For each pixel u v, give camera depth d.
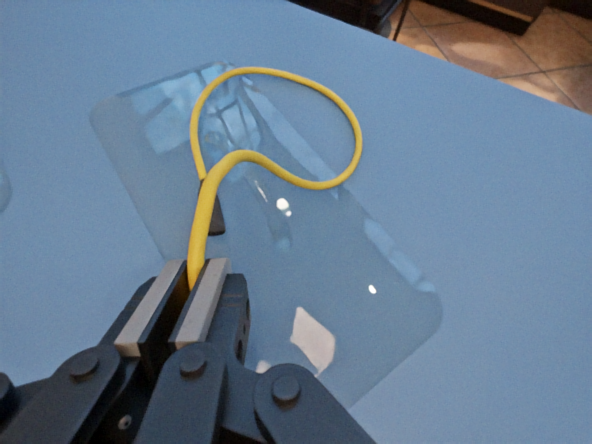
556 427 0.160
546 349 0.178
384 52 0.298
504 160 0.244
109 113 0.236
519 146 0.253
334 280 0.188
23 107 0.232
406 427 0.155
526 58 1.594
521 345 0.178
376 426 0.154
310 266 0.191
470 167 0.238
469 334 0.179
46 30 0.275
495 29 1.699
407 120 0.257
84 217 0.195
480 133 0.256
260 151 0.230
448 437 0.154
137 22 0.290
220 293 0.089
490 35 1.668
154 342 0.073
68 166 0.211
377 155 0.237
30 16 0.283
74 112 0.234
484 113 0.268
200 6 0.310
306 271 0.189
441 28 1.663
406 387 0.163
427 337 0.176
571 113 0.277
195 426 0.050
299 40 0.296
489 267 0.200
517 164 0.243
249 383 0.062
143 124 0.233
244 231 0.198
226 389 0.061
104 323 0.167
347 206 0.213
